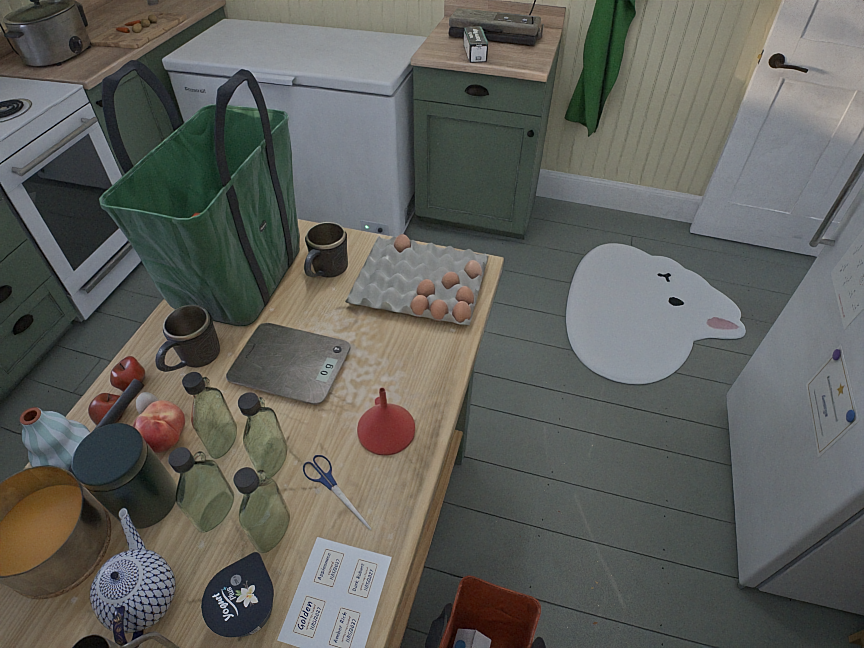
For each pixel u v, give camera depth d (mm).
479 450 2025
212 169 1302
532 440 2052
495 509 1870
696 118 2571
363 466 998
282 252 1288
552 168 2987
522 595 1359
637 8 2314
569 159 2920
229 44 2478
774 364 1752
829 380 1396
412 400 1096
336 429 1051
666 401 2167
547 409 2145
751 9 2184
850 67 2112
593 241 2844
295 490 966
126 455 825
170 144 1133
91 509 855
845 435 1271
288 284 1324
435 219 2922
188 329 1168
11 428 2078
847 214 1470
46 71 2194
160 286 1147
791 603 1641
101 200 977
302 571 871
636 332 2385
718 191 2668
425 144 2512
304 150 2531
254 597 787
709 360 2307
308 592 848
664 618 1624
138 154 2510
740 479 1818
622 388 2211
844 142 2322
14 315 2044
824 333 1474
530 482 1937
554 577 1714
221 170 979
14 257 1994
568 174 2980
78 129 2075
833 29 2047
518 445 2038
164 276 1110
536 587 1694
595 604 1657
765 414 1739
